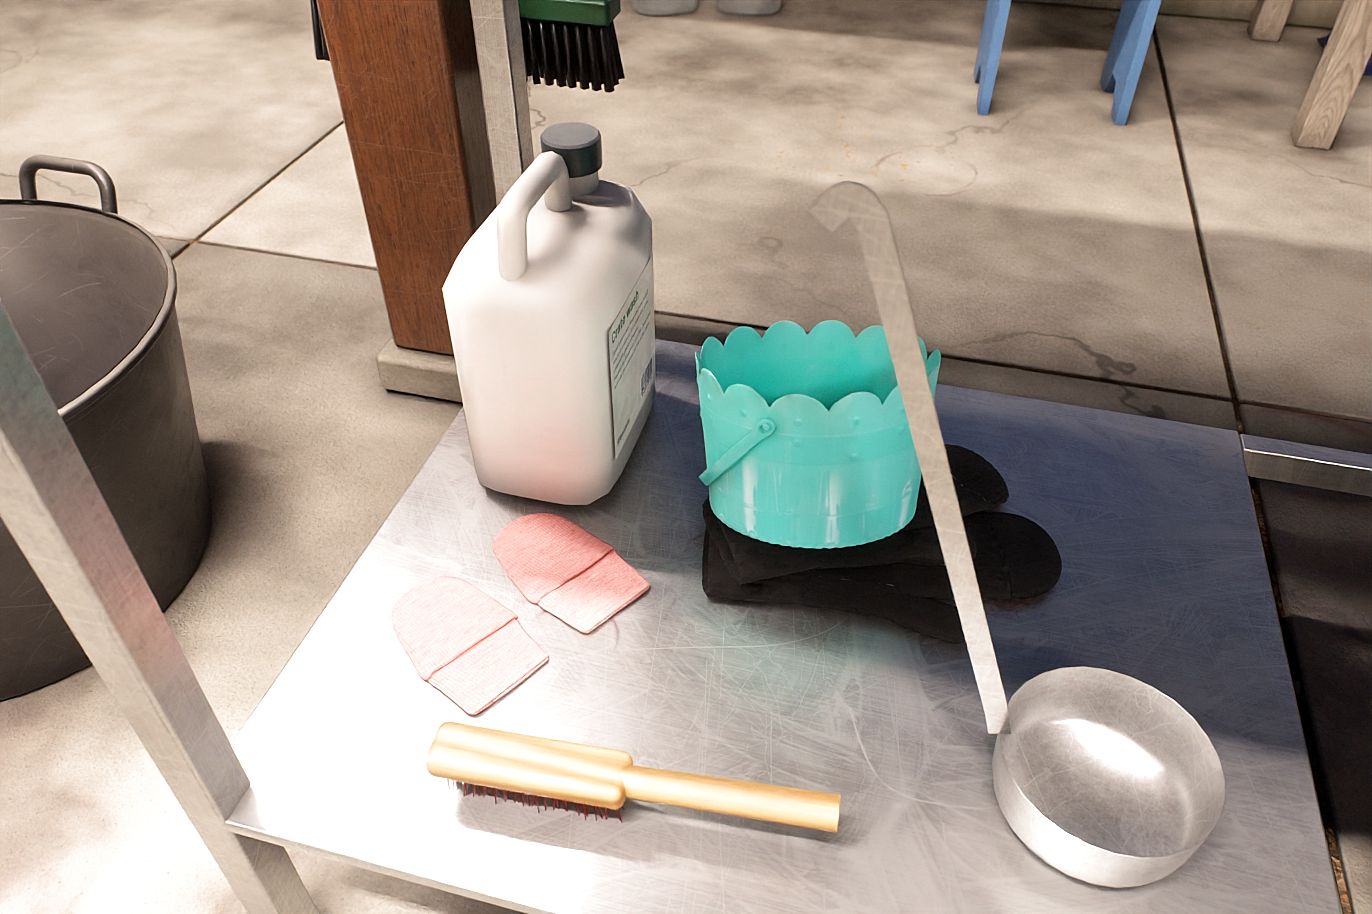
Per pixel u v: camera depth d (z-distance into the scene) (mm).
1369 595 1082
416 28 1011
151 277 1061
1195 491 892
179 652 580
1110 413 973
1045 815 656
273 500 1180
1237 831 655
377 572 816
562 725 711
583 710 720
